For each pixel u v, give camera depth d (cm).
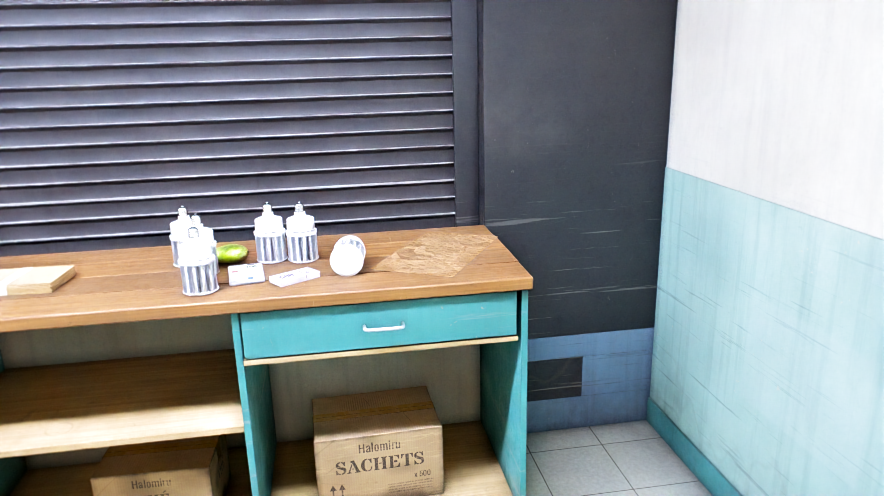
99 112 236.5
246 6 234.8
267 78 241.9
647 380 289.5
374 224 263.1
